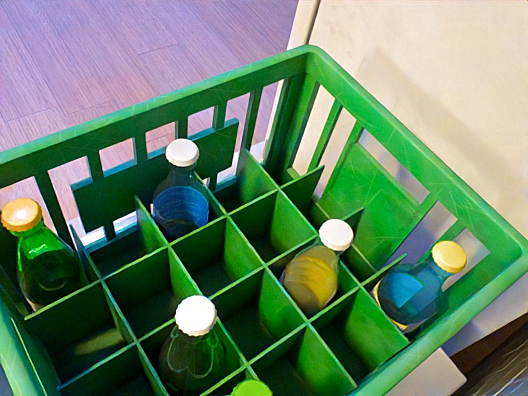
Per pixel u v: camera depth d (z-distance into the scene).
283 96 0.556
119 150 1.285
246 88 0.494
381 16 0.614
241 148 0.596
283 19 1.746
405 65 0.613
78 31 1.540
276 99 0.913
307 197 0.634
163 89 1.445
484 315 0.670
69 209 1.158
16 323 0.375
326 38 0.720
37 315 0.433
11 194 1.158
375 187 0.528
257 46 1.633
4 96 1.335
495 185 0.569
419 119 0.629
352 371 0.554
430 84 0.591
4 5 1.559
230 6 1.744
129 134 0.438
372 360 0.539
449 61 0.555
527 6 0.458
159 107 0.435
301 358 0.514
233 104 1.452
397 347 0.485
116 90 1.413
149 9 1.662
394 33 0.607
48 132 1.284
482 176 0.580
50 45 1.482
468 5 0.508
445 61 0.560
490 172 0.568
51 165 0.407
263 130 1.407
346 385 0.448
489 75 0.520
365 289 0.536
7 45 1.454
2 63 1.407
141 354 0.425
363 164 0.529
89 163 0.438
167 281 0.559
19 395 0.279
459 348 0.744
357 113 0.498
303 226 0.540
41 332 0.463
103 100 1.382
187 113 0.466
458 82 0.556
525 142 0.515
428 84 0.594
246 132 0.567
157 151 0.495
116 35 1.556
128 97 1.403
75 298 0.452
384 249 0.563
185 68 1.514
